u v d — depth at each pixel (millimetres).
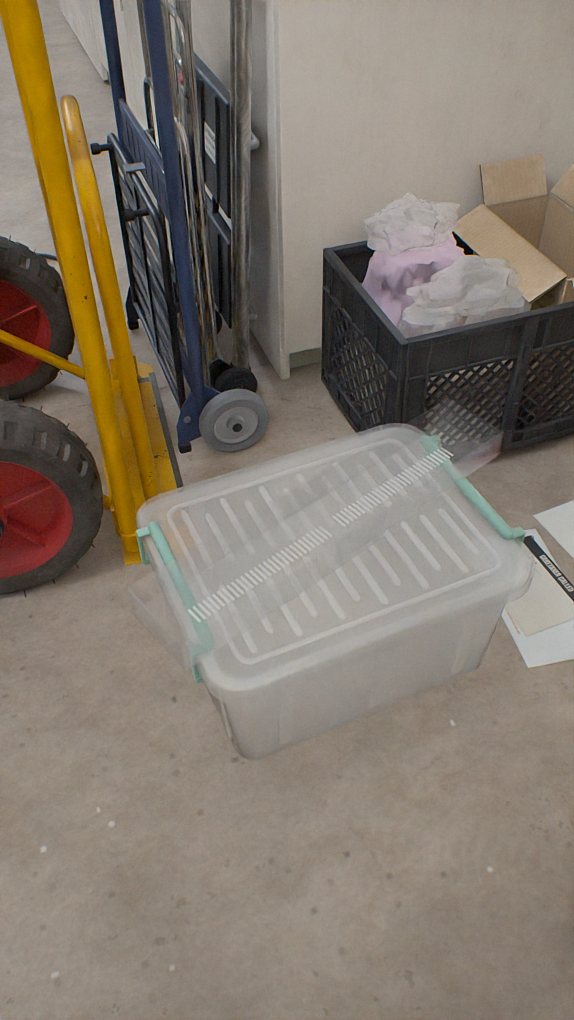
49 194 838
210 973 814
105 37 1249
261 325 1521
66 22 3054
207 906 858
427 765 964
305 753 977
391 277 1193
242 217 1261
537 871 877
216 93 1229
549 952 822
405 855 891
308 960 821
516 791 940
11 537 1121
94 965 821
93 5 2397
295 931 840
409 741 986
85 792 948
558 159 1350
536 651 1069
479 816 920
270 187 1273
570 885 866
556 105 1285
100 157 2195
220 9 1289
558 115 1298
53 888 874
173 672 1060
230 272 1370
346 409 1375
